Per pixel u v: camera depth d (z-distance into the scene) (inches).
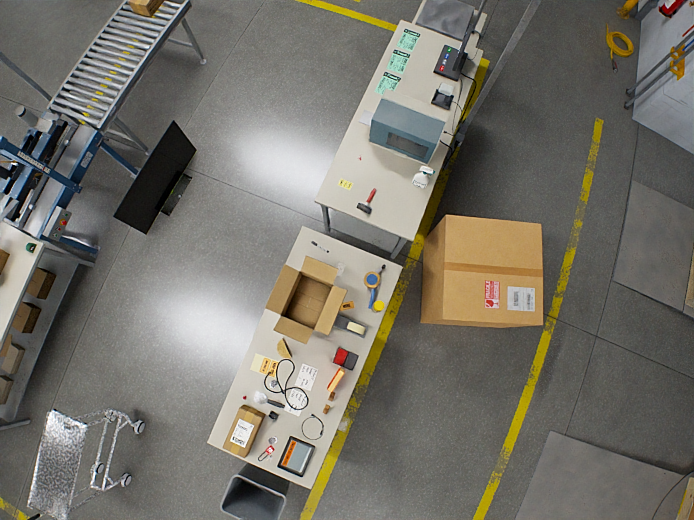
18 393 117.14
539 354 131.06
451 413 126.92
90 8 158.17
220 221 138.39
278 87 149.36
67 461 88.29
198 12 156.93
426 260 130.88
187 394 126.61
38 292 119.20
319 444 92.92
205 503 119.55
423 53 114.90
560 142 147.22
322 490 121.41
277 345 96.43
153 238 136.80
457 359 130.45
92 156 114.53
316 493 121.17
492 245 107.18
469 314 103.38
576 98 151.70
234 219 138.61
